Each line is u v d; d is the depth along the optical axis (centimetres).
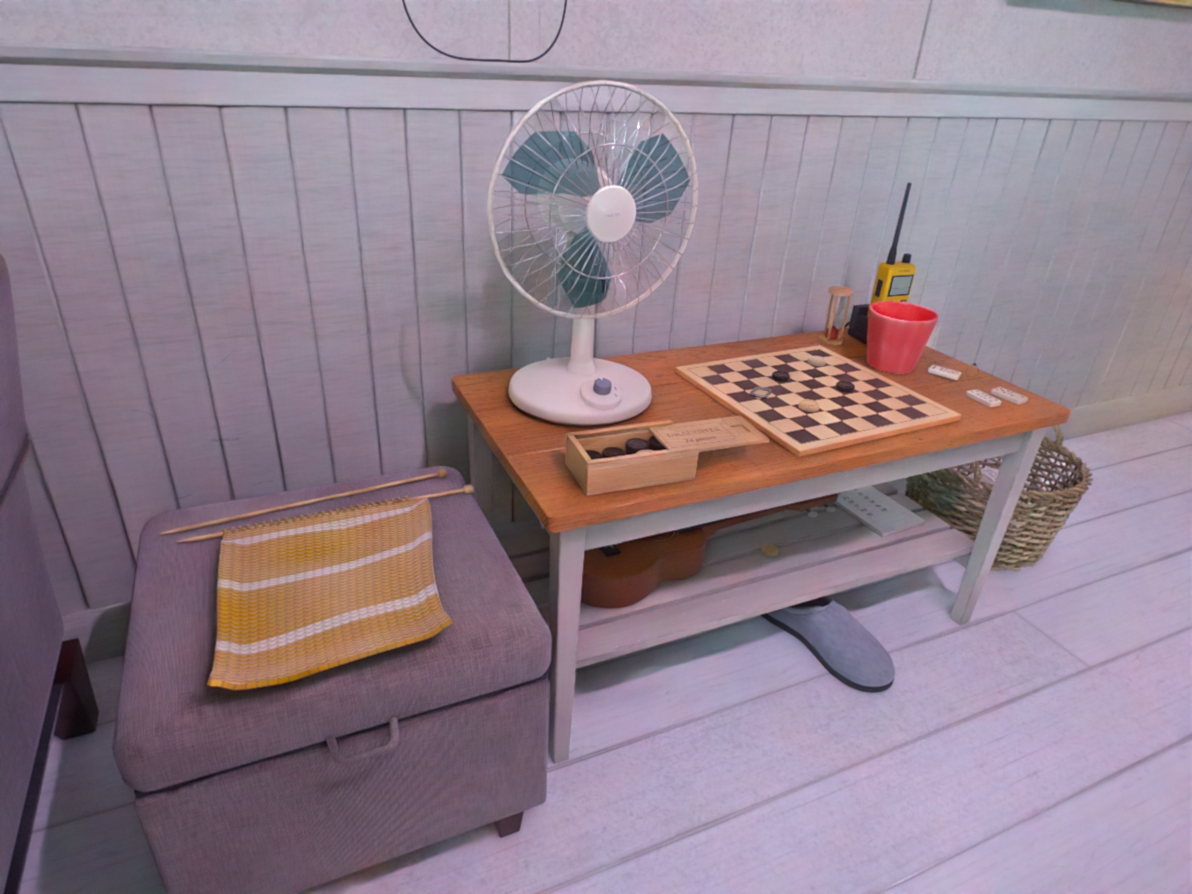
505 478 133.5
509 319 119.8
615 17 106.2
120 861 89.1
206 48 88.7
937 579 145.4
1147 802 102.9
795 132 125.7
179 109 89.6
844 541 129.0
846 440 99.0
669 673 120.1
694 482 89.2
